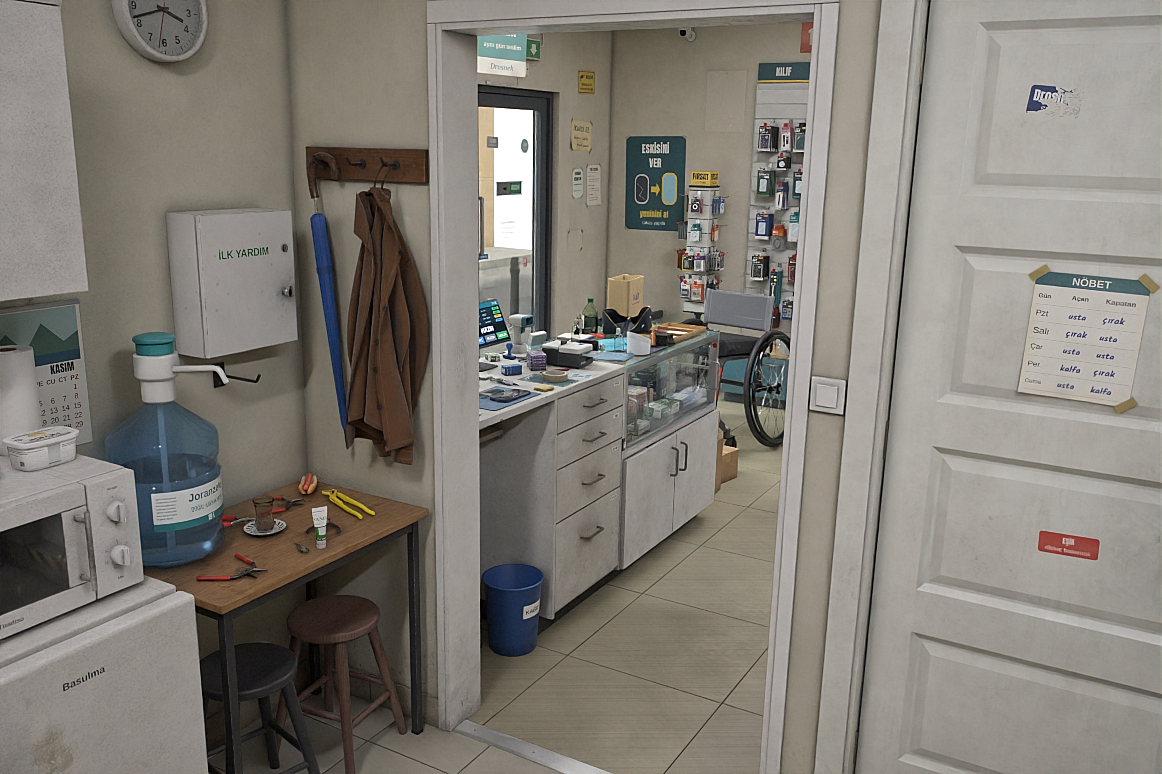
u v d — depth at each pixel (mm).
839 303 2222
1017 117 2020
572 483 3670
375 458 3038
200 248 2569
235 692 2398
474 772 2906
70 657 1899
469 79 2735
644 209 7610
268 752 2872
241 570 2486
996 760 2307
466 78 2723
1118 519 2074
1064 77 1964
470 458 2991
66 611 2004
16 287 1981
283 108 2906
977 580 2247
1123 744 2158
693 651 3632
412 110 2708
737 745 3065
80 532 2007
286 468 3115
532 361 3791
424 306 2790
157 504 2415
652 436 4234
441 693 3081
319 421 3129
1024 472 2156
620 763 2965
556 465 3547
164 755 2127
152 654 2063
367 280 2715
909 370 2227
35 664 1845
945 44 2058
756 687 3398
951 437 2210
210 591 2368
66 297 2404
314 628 2828
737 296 6271
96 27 2376
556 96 6954
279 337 2841
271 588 2423
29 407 2174
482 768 2926
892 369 2249
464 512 3003
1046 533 2151
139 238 2554
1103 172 1963
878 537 2341
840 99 2134
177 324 2674
